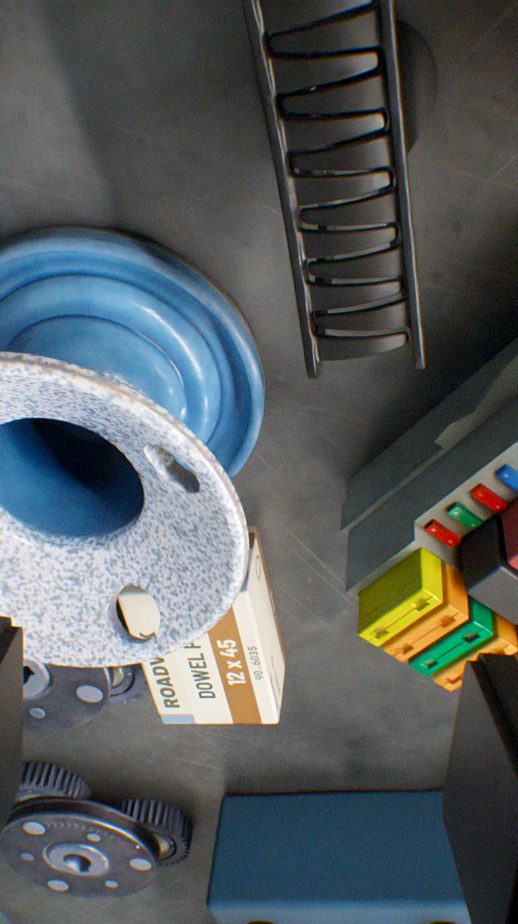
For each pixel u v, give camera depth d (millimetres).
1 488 308
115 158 285
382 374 323
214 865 468
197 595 288
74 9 259
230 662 374
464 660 302
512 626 302
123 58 266
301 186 223
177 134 278
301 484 358
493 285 297
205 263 303
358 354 244
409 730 447
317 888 447
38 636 309
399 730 448
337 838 464
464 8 248
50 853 510
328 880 449
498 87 259
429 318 307
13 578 306
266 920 454
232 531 264
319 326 244
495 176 275
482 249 290
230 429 337
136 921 605
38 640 310
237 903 451
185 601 292
